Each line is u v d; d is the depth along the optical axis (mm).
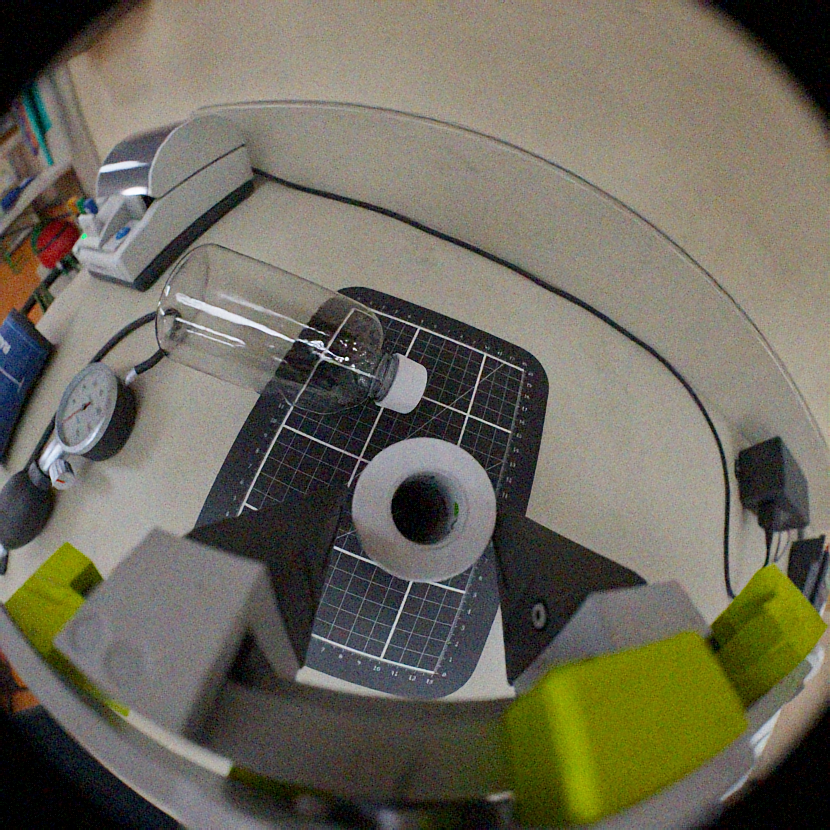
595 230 184
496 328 214
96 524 114
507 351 204
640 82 78
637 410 210
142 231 147
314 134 200
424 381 153
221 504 137
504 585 72
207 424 155
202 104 185
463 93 145
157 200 146
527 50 95
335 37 114
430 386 183
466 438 174
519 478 169
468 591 140
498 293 231
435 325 202
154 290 185
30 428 117
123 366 156
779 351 151
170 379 160
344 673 114
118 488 127
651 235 159
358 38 115
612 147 133
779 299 122
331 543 80
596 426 196
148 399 152
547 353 214
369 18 95
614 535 165
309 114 180
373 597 133
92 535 110
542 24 71
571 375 210
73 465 122
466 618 134
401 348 191
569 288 244
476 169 188
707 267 159
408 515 152
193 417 154
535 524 82
